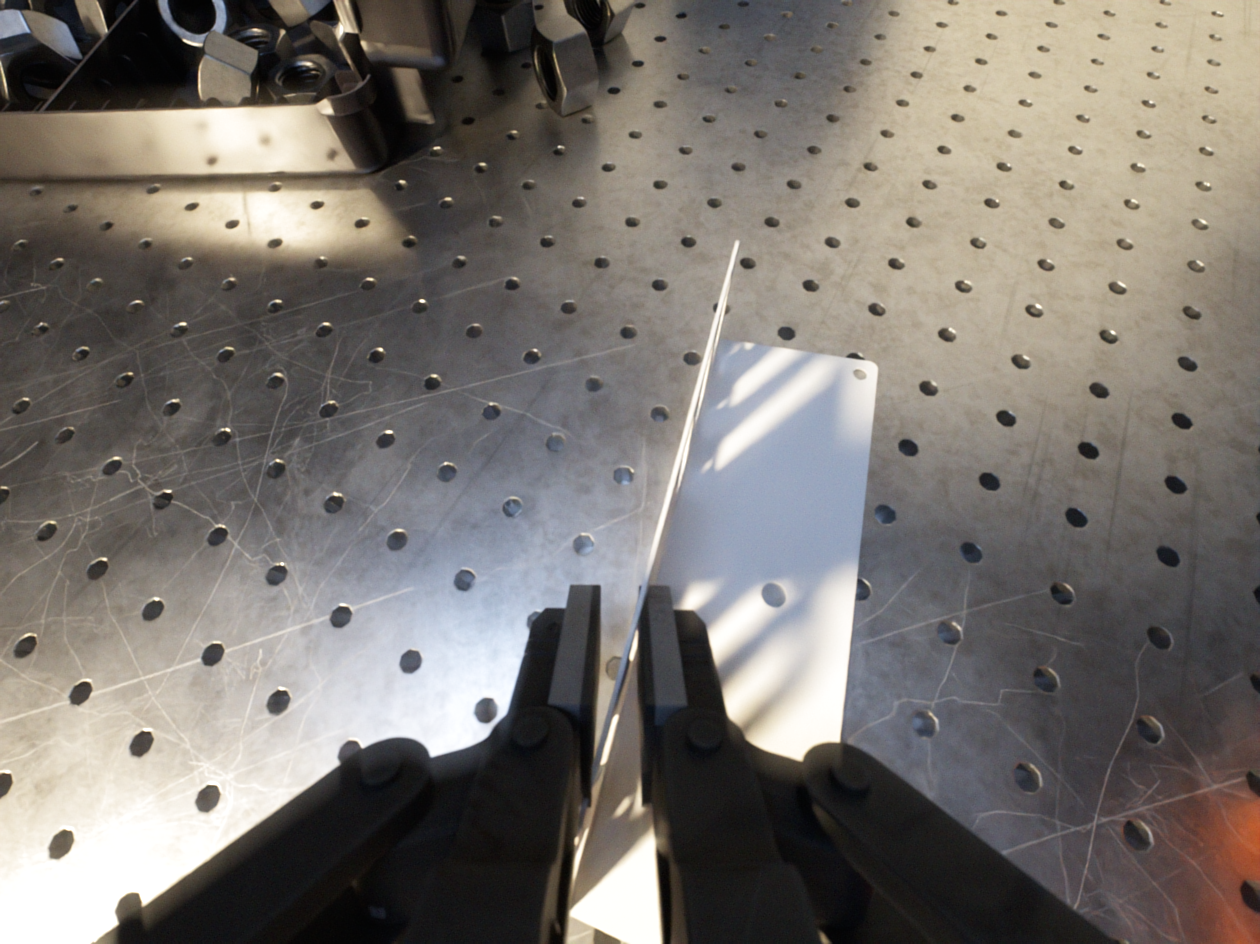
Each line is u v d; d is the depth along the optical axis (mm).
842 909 65
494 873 50
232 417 171
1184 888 112
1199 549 144
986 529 148
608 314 185
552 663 92
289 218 211
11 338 189
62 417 173
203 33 239
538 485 158
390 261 199
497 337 182
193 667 138
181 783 126
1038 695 129
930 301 184
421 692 134
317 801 61
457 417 169
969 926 50
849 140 223
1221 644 133
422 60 178
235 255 203
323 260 203
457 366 177
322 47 251
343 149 207
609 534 151
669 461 160
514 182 217
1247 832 116
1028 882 54
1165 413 162
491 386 173
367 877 62
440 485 159
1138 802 119
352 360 180
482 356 179
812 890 65
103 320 191
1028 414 163
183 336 186
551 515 153
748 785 65
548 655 95
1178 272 187
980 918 51
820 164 216
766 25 263
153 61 238
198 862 119
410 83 208
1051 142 219
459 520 154
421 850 63
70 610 145
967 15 263
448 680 135
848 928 66
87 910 116
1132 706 128
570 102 226
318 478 161
